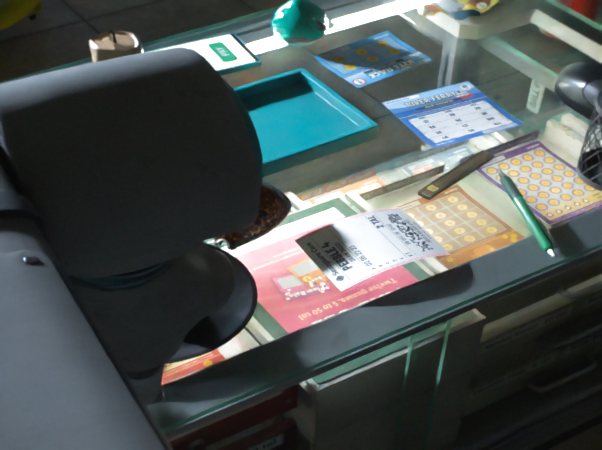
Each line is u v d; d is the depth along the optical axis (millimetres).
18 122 334
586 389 1286
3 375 237
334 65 1179
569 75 1123
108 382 236
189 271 488
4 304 260
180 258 483
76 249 345
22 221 297
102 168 335
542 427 1274
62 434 220
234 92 368
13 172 334
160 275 466
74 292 271
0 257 278
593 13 1394
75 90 343
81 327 254
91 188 335
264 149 1054
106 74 350
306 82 1138
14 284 267
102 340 253
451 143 1065
